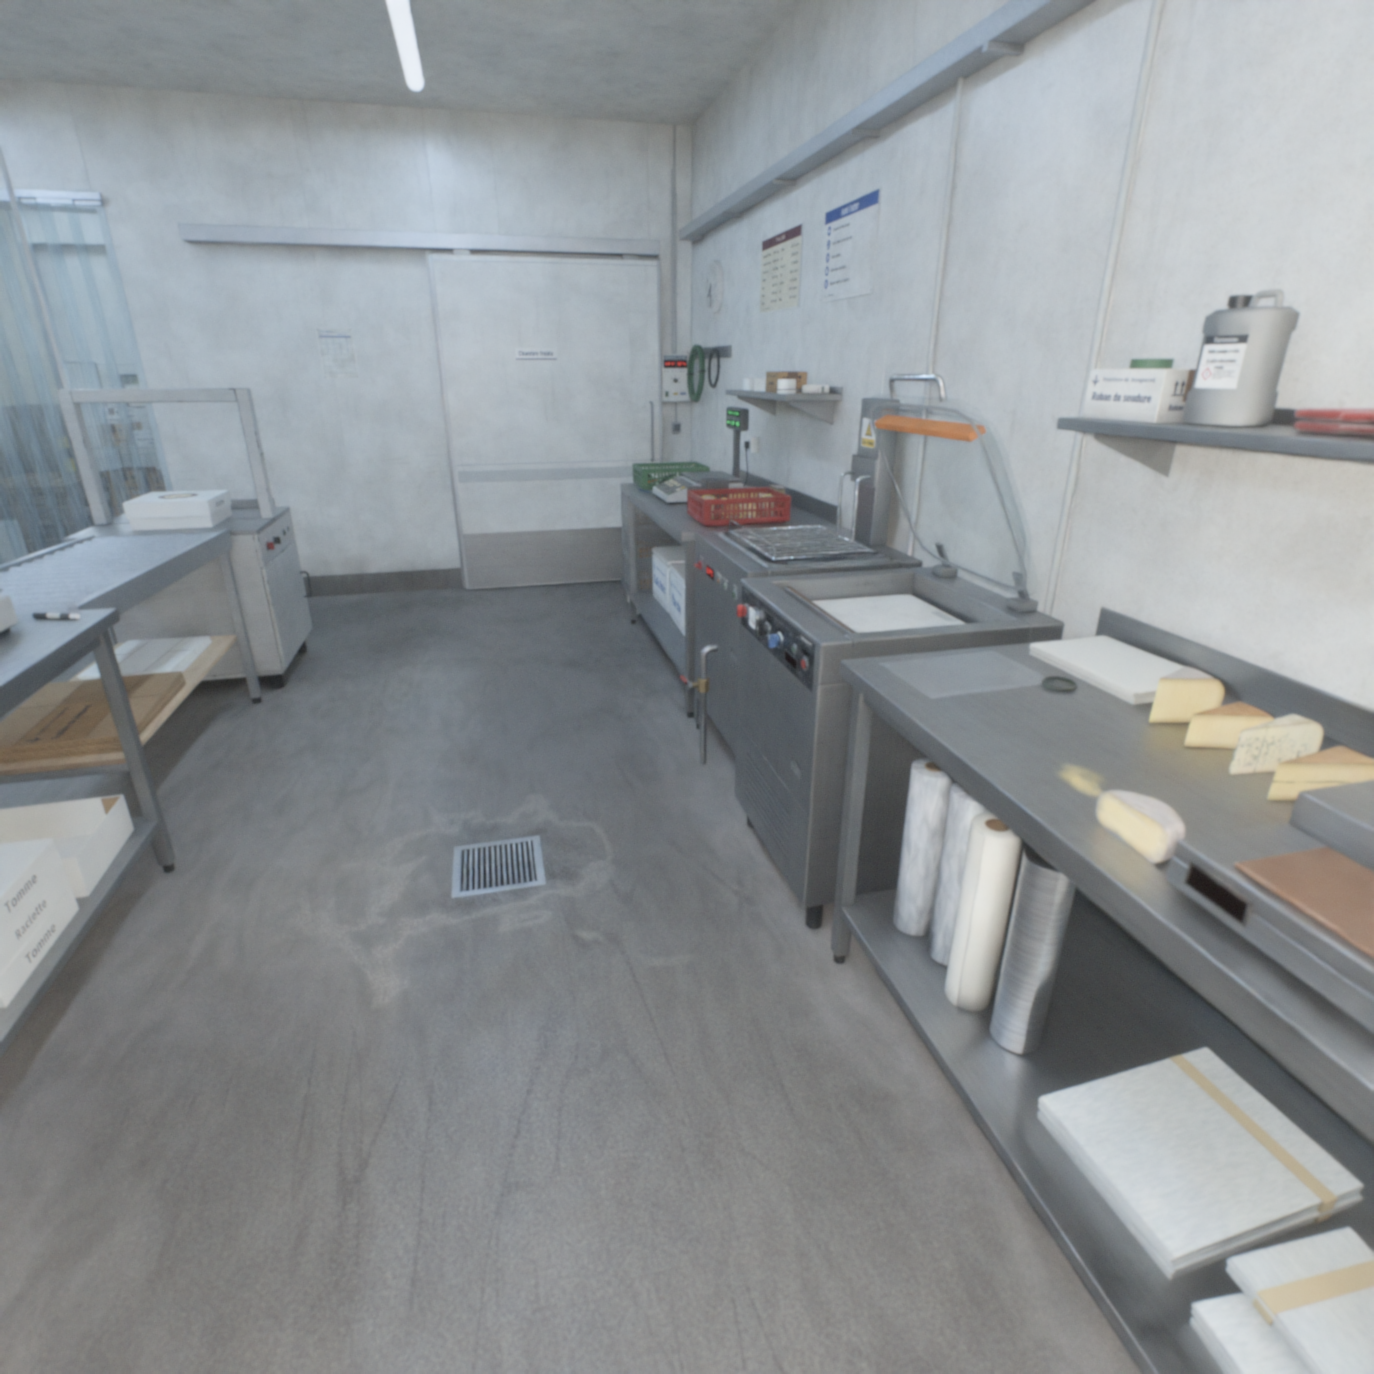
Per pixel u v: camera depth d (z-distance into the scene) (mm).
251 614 3818
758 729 2453
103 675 2277
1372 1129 793
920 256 2678
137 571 2813
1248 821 1191
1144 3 1731
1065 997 1768
